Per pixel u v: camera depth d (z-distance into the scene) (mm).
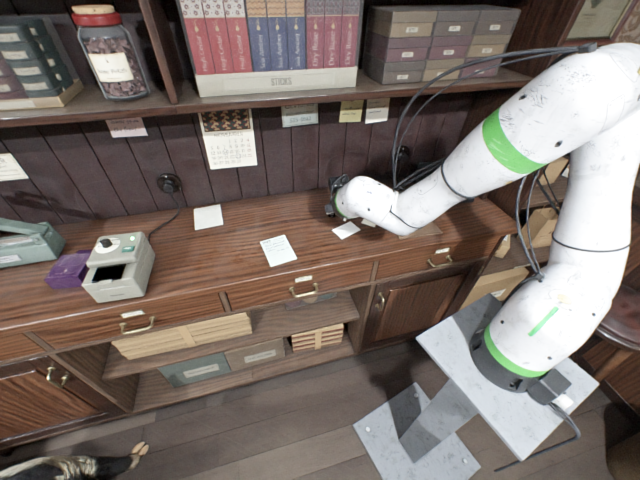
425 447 1114
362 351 1532
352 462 1272
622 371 1397
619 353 1115
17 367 904
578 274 582
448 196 609
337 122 1076
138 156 970
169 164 1015
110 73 659
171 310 916
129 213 1098
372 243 1008
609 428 1380
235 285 880
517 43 950
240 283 880
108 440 1319
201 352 1203
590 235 572
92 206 1042
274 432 1351
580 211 574
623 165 511
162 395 1361
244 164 1088
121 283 775
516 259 1479
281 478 1229
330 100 779
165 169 1023
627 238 564
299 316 1334
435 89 838
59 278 822
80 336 885
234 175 1108
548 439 1345
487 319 788
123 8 726
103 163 956
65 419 1195
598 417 1414
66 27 722
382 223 769
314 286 1026
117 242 835
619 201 538
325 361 1491
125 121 890
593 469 1265
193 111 708
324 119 1055
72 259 876
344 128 1099
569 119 387
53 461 936
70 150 905
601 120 378
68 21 716
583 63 370
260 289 964
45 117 638
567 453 1306
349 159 1197
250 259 944
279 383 1511
